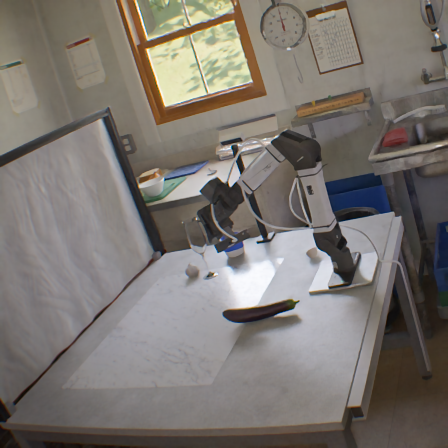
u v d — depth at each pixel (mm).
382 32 2732
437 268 2444
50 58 3087
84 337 1742
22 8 2900
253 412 1179
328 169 3016
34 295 1619
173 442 1210
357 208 2692
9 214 1583
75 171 1934
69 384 1463
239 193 1677
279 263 1922
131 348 1596
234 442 1170
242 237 1805
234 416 1180
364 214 2656
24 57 2874
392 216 2048
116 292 2009
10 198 1599
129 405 1306
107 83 3087
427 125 2654
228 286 1851
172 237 2568
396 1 2671
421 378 2265
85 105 3159
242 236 1806
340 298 1578
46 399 1407
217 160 3009
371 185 2962
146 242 2292
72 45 3049
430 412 2049
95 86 3107
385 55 2767
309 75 2868
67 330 1710
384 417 2095
